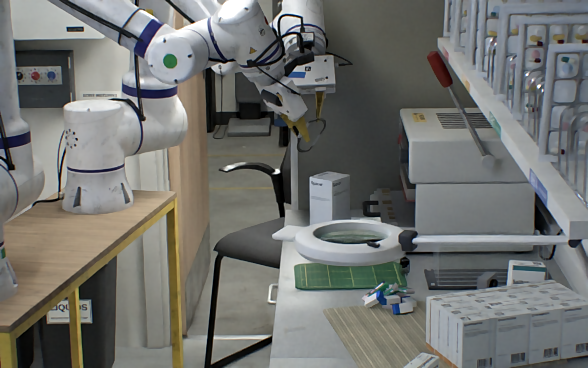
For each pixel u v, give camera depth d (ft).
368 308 8.129
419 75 10.321
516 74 6.059
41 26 13.795
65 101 14.667
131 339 15.697
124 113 11.057
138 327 15.655
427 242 6.199
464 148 9.066
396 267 8.978
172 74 8.154
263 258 13.981
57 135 15.077
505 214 9.179
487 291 7.440
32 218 10.813
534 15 6.443
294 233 6.515
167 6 11.022
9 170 8.964
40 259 9.642
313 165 10.535
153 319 15.567
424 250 9.265
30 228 10.504
